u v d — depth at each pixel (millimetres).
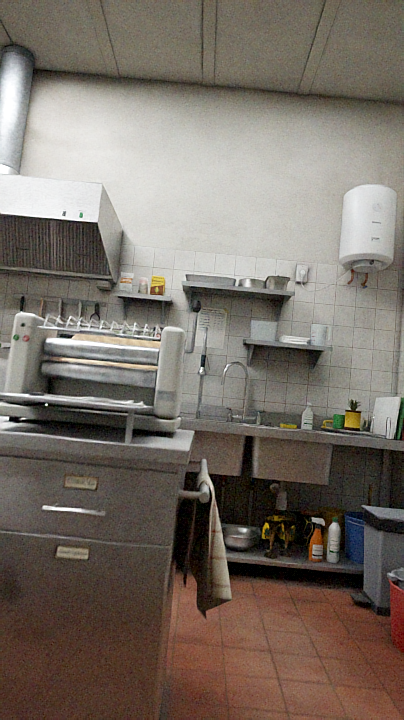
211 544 1371
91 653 1086
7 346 3363
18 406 1427
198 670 1826
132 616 1093
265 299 3574
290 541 3075
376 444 2860
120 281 3403
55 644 1088
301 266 3553
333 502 3442
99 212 2870
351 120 3696
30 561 1104
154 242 3613
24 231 3437
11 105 3456
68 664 1084
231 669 1856
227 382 3519
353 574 3130
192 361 3533
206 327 3346
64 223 3403
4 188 2872
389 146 3677
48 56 3582
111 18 3163
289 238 3615
